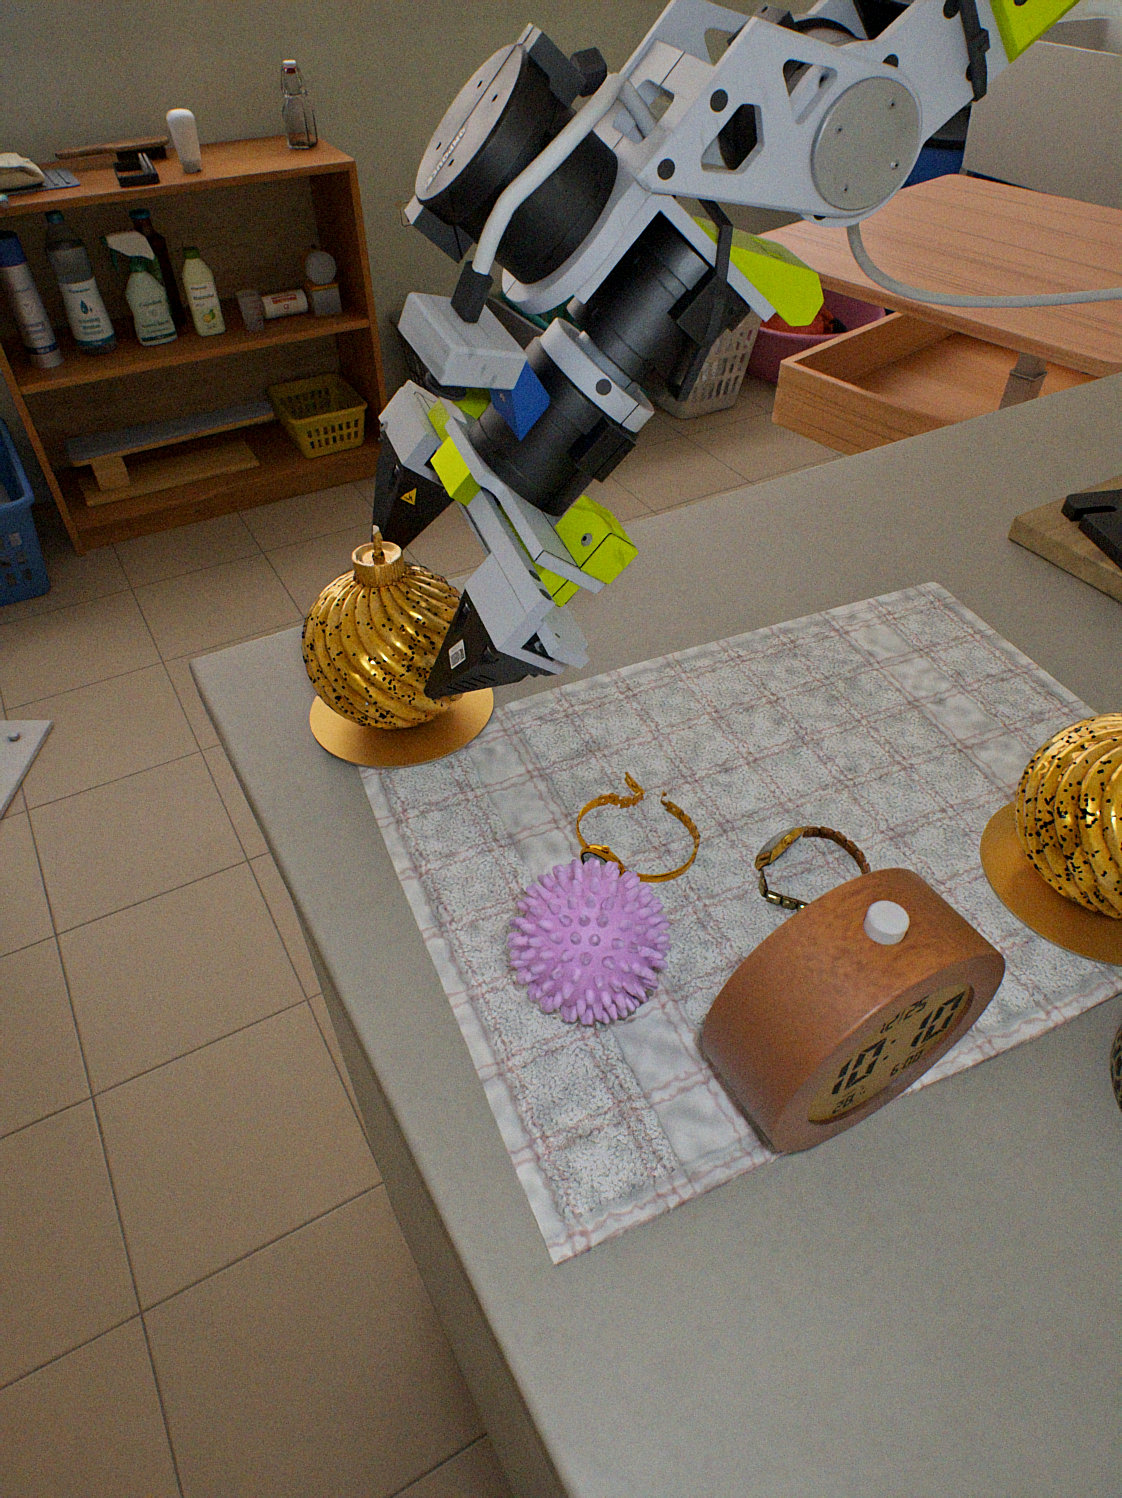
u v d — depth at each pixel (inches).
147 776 67.93
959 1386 11.87
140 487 90.12
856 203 14.10
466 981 15.82
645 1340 12.23
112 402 92.42
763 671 21.59
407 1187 26.47
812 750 19.75
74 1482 39.10
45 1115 50.16
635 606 23.66
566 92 13.27
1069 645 22.53
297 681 21.60
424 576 18.85
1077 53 88.17
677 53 13.82
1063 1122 14.28
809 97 13.33
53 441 91.93
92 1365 42.05
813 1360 12.07
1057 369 84.70
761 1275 12.78
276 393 97.84
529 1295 12.61
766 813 18.50
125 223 84.15
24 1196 47.21
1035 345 53.04
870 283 59.29
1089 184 91.85
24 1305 43.75
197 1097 50.85
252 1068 52.03
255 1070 51.95
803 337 108.45
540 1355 12.11
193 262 81.23
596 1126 14.06
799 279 15.57
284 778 19.41
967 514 26.78
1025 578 24.52
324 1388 41.42
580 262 13.84
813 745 19.86
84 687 74.92
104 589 84.47
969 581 24.42
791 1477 11.22
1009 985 15.76
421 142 92.40
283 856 17.96
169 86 80.18
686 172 13.29
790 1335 12.27
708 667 21.69
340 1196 47.19
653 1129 14.03
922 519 26.59
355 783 19.31
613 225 13.65
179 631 80.09
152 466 93.05
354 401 96.67
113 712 72.81
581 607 23.63
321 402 102.69
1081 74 88.58
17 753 68.92
